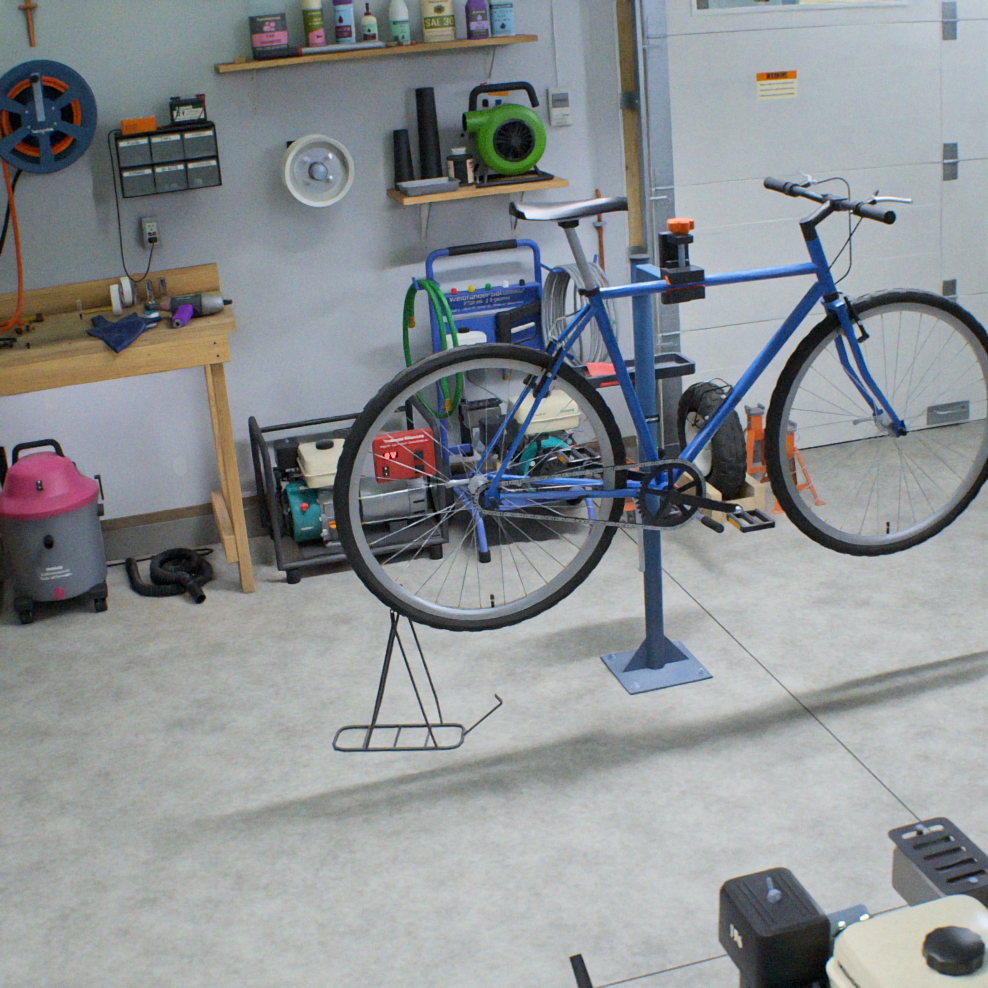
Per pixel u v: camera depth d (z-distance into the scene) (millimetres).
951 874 1486
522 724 3742
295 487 4766
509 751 3618
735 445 4847
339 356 5028
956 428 5679
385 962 2862
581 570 3483
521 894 3048
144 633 4444
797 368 3454
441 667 4083
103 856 3287
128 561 4914
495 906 3014
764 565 4570
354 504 3282
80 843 3345
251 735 3791
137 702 4011
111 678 4164
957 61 5201
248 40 4597
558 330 5019
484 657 4121
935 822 1580
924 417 5664
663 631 3926
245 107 4666
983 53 5220
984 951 1310
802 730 3592
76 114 4409
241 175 4738
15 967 2903
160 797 3523
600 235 5107
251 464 5072
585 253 5137
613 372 3796
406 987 2783
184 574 4674
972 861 1512
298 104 4709
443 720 3794
